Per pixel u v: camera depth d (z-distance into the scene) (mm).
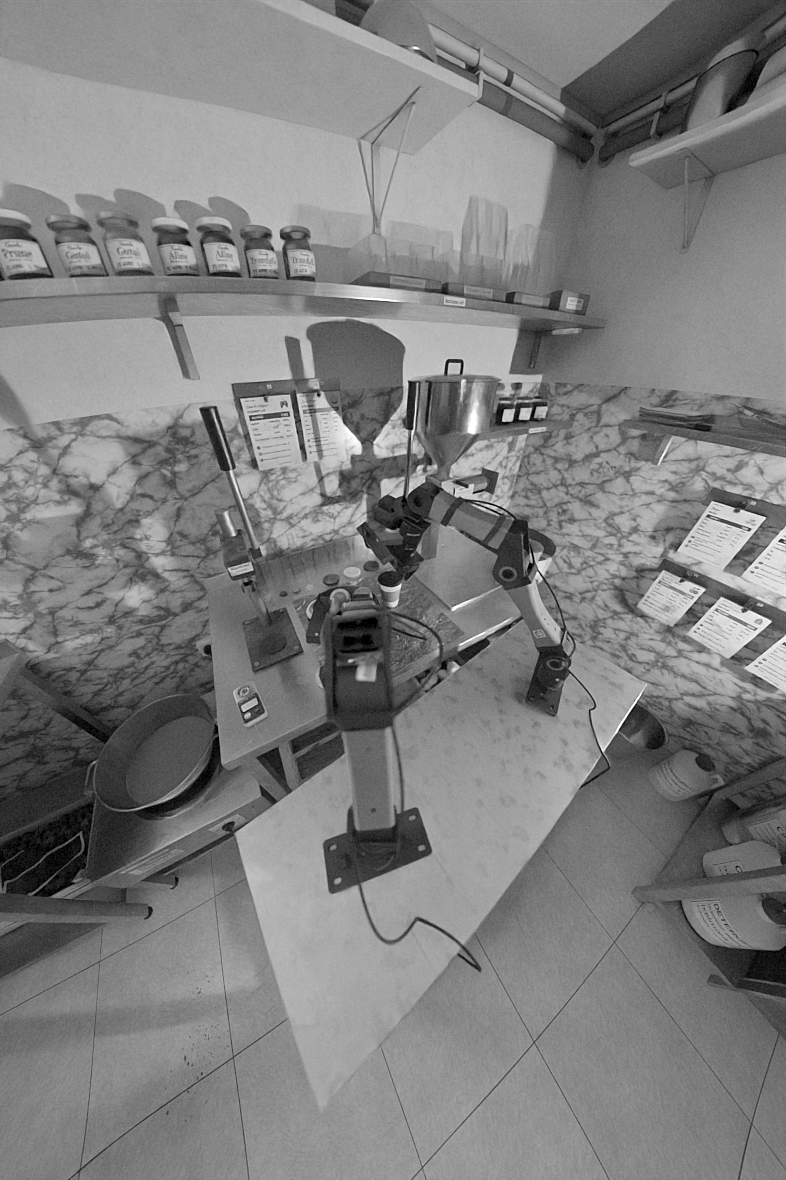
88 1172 559
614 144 744
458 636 836
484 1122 615
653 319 874
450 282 699
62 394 609
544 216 877
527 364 1193
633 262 858
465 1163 570
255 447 858
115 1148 582
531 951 867
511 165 752
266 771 736
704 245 710
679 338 837
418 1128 613
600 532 1274
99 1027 736
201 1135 602
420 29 408
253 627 877
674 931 866
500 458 1433
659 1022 717
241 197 569
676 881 889
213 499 902
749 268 657
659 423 821
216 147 508
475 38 550
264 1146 593
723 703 1040
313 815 519
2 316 440
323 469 1026
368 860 421
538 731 627
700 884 722
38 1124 601
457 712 672
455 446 789
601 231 894
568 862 1044
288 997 347
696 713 1136
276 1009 786
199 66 395
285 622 890
